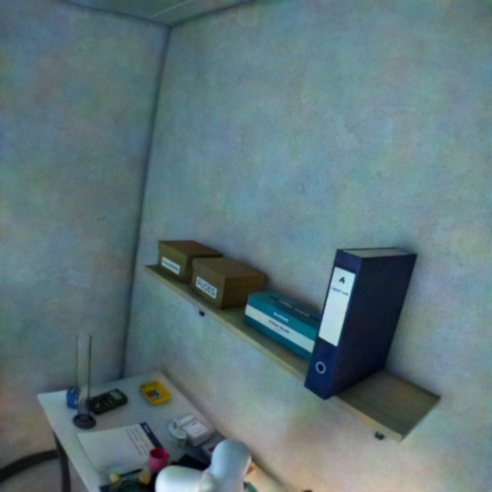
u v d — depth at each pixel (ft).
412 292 2.934
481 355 2.464
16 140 4.698
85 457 3.604
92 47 5.026
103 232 6.048
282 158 3.971
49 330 5.825
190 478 2.050
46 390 5.989
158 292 5.983
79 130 5.333
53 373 6.037
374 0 3.035
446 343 2.709
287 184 3.918
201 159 5.082
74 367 6.310
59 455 4.617
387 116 3.077
